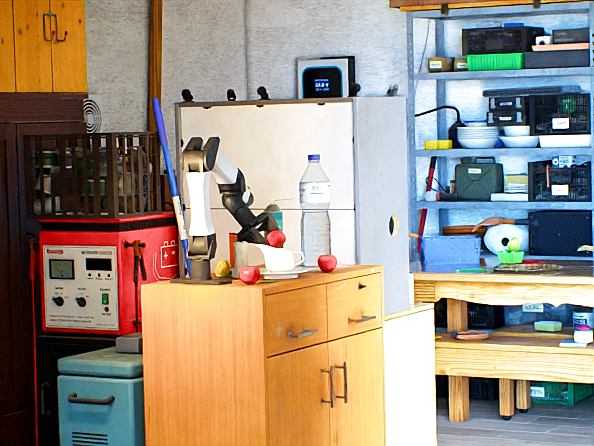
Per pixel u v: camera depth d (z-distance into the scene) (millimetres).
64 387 5605
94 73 8498
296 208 6270
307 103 6197
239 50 9676
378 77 9344
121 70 8695
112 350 5772
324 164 6201
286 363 5280
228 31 9572
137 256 6218
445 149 8745
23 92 7075
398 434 6439
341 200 6177
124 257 6247
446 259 7852
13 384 7059
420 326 6592
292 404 5316
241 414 5216
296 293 5328
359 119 6112
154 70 8879
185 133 6486
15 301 7050
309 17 9527
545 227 8517
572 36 8430
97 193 6221
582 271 7344
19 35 7047
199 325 5267
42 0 7175
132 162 6286
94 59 8497
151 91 8879
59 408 5622
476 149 8658
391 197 6340
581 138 8395
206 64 9381
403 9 8787
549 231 8508
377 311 5809
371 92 9371
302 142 6239
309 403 5409
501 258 7851
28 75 7101
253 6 9699
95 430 5555
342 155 6162
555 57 8430
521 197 8589
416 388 6568
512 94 8595
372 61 9354
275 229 5572
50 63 7227
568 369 7541
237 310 5195
